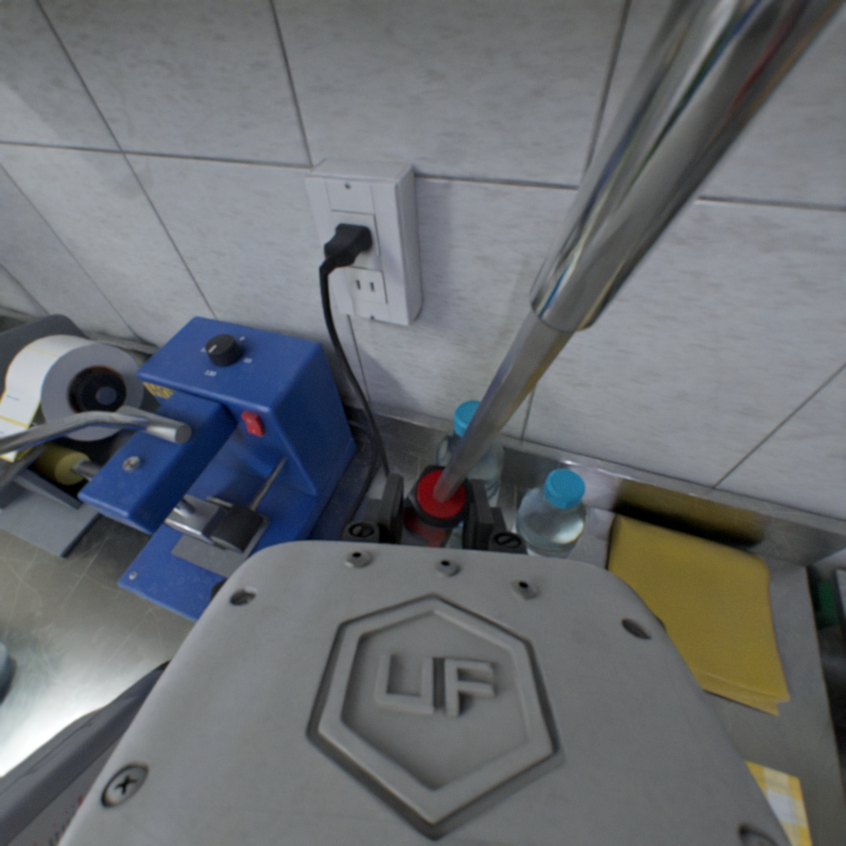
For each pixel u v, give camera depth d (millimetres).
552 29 208
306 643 75
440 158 275
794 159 212
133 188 397
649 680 71
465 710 64
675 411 366
